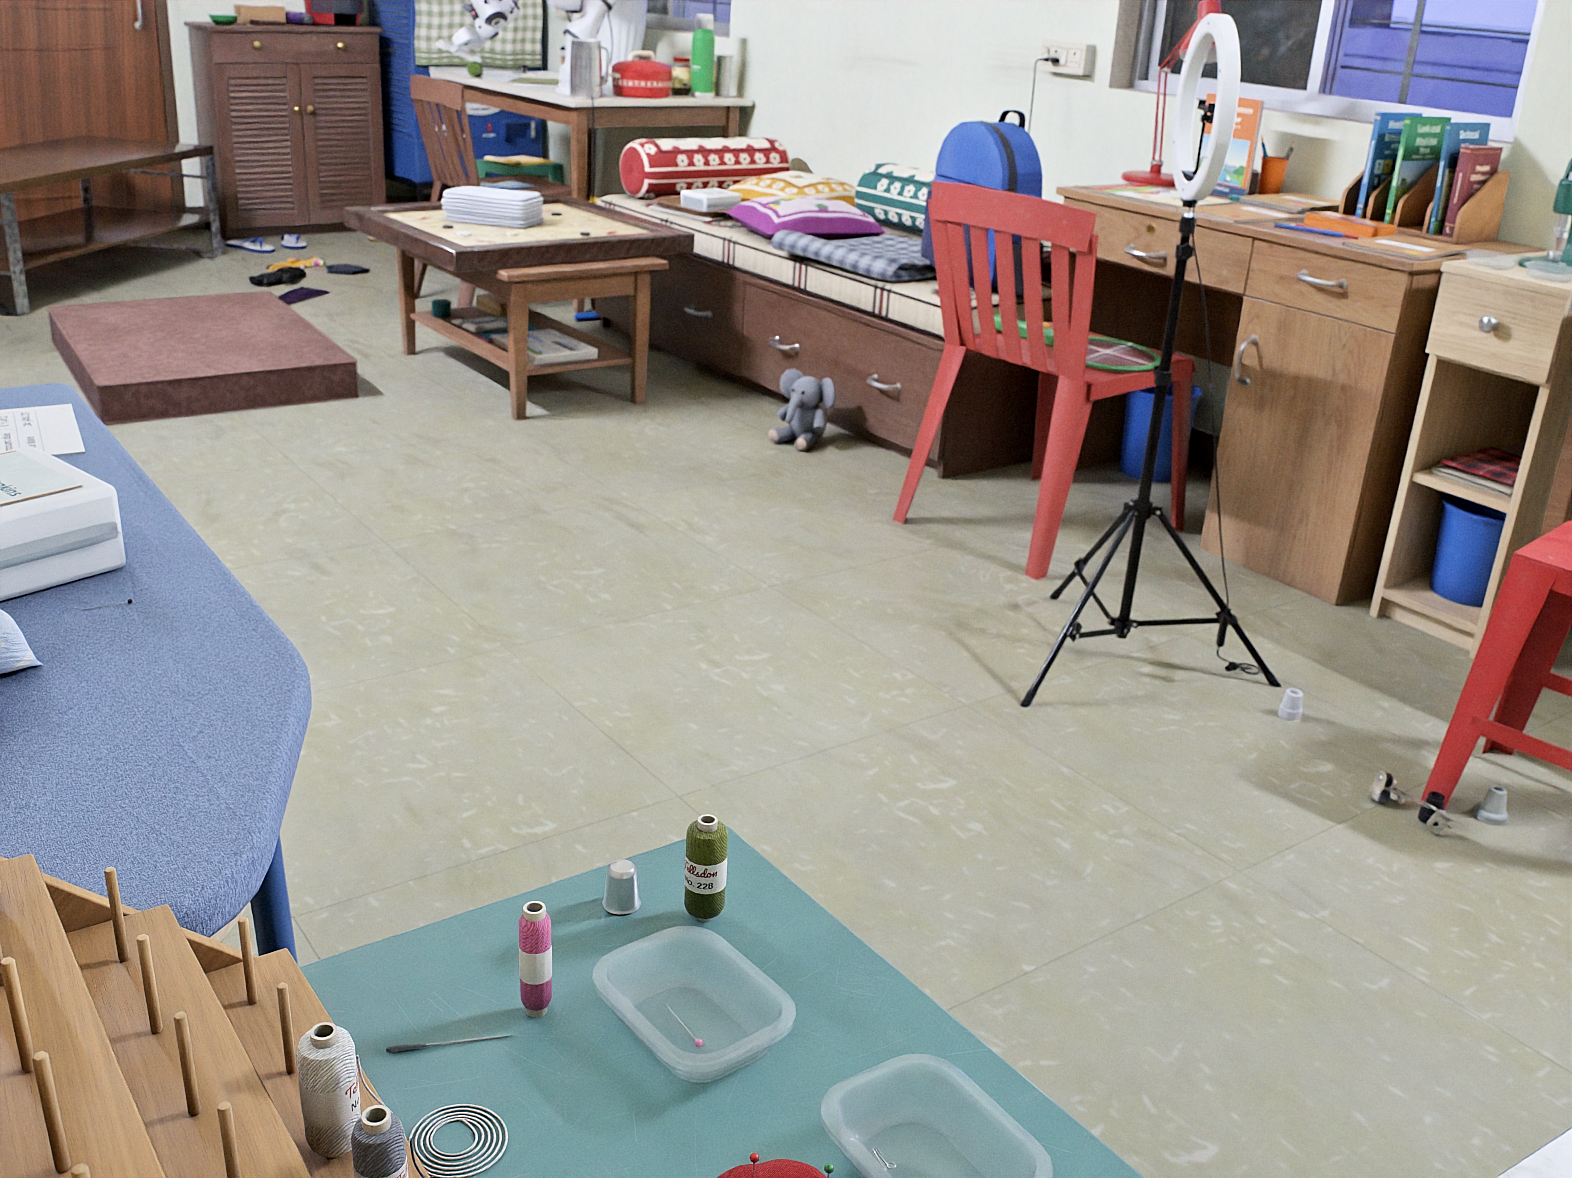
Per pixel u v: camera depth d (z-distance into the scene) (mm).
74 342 4123
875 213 4544
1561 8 2984
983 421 3773
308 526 3215
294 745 799
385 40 6386
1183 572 3255
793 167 5233
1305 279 2978
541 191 5104
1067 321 3031
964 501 3611
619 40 5668
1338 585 3107
